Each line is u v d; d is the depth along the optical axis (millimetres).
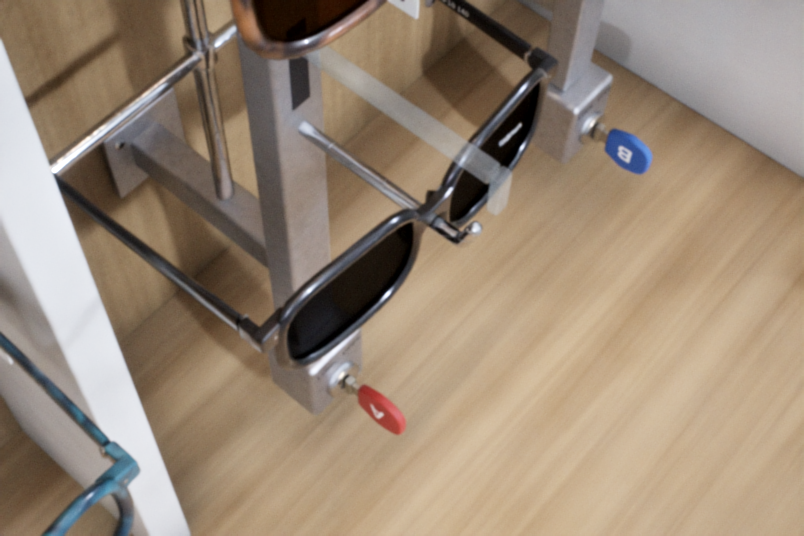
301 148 397
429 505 549
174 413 571
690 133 671
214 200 475
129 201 522
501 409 576
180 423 568
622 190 648
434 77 689
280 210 420
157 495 479
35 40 415
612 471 560
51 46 424
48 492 548
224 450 561
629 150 595
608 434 570
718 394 583
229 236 483
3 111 274
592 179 652
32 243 312
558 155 614
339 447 563
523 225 634
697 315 607
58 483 550
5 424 549
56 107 446
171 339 592
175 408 572
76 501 298
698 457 565
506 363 589
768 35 604
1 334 333
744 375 589
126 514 326
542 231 632
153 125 495
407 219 351
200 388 578
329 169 651
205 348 590
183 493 549
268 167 402
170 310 601
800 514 551
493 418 573
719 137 670
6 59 265
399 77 666
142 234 547
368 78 637
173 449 561
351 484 553
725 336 601
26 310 354
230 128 554
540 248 627
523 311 606
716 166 658
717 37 629
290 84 367
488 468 559
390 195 374
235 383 580
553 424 572
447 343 595
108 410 402
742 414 577
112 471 310
